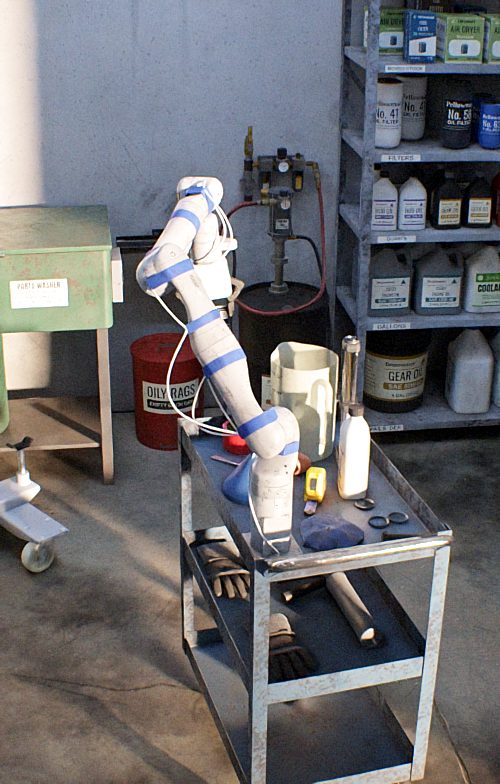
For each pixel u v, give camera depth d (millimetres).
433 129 4841
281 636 2950
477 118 4619
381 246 4878
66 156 4740
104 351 4428
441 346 5327
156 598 3970
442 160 4467
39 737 3325
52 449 4933
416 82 4522
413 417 4978
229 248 2706
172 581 4064
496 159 4494
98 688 3534
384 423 4925
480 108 4499
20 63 4556
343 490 2923
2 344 4595
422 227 4637
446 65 4313
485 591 4011
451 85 4406
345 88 4751
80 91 4637
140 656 3682
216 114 4752
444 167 4698
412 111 4570
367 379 5000
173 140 4774
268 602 2624
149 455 4893
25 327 4324
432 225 4664
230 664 3437
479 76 4827
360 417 2882
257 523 2658
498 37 4314
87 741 3315
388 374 4925
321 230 4738
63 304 4307
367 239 4554
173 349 4817
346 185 4953
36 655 3675
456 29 4284
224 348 2555
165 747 3299
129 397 5224
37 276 4249
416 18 4246
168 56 4627
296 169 4820
